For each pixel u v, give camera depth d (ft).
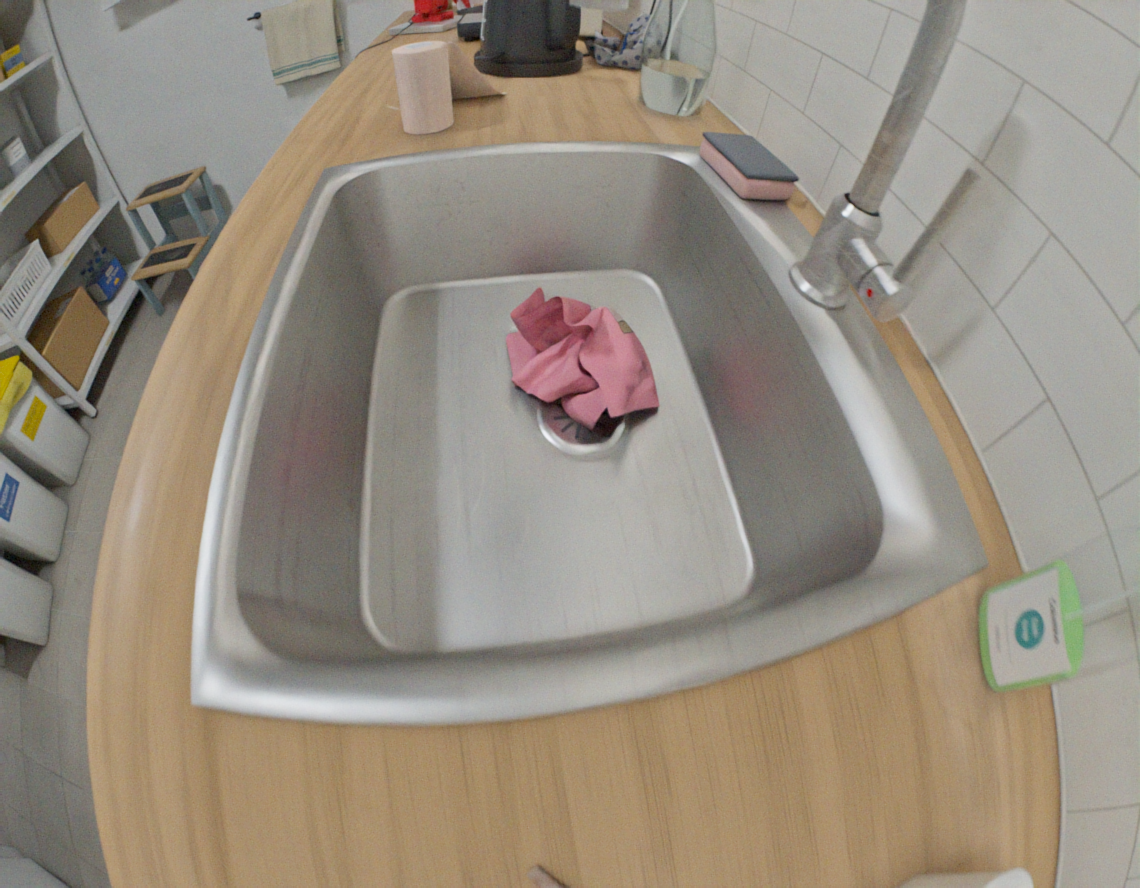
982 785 0.401
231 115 4.028
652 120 1.581
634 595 1.132
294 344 0.936
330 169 1.290
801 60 1.135
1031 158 0.499
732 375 1.276
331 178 1.252
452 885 0.387
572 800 0.474
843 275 0.920
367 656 0.838
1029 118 0.462
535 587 1.135
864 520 0.764
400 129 1.476
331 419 1.103
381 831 0.424
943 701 0.514
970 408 0.821
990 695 0.501
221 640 0.538
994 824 0.342
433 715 0.524
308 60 3.648
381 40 2.599
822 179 1.240
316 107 1.712
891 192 0.959
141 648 0.504
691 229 1.430
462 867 0.406
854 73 0.932
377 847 0.408
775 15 1.161
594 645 0.596
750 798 0.467
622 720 0.540
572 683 0.562
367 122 1.538
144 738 0.418
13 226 2.692
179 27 2.747
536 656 0.581
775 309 1.038
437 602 1.097
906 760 0.466
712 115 1.693
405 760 0.490
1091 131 0.324
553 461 1.335
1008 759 0.416
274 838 0.384
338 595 0.960
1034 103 0.432
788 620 0.610
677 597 1.130
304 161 1.358
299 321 0.967
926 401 0.871
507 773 0.492
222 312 0.926
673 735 0.527
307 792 0.439
